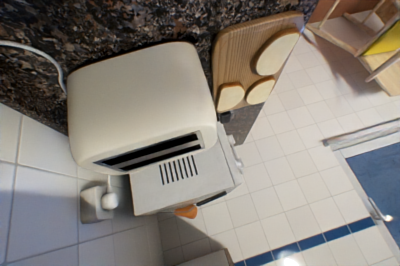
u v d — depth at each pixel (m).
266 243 0.941
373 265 0.896
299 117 1.219
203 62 0.356
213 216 0.995
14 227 0.273
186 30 0.331
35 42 0.278
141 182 0.573
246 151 1.135
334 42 1.265
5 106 0.312
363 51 1.146
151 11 0.285
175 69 0.302
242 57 0.411
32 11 0.243
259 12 0.340
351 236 0.946
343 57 1.412
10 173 0.289
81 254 0.389
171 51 0.317
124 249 0.568
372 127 1.180
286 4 0.341
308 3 0.352
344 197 1.019
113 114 0.279
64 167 0.410
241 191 1.043
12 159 0.299
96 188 0.445
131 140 0.267
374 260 0.904
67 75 0.331
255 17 0.347
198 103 0.283
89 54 0.320
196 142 0.337
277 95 1.290
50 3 0.240
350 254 0.915
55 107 0.405
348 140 1.163
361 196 1.078
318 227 0.965
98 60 0.322
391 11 1.473
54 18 0.257
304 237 0.948
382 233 1.003
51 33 0.273
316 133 1.172
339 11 1.535
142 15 0.286
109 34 0.299
